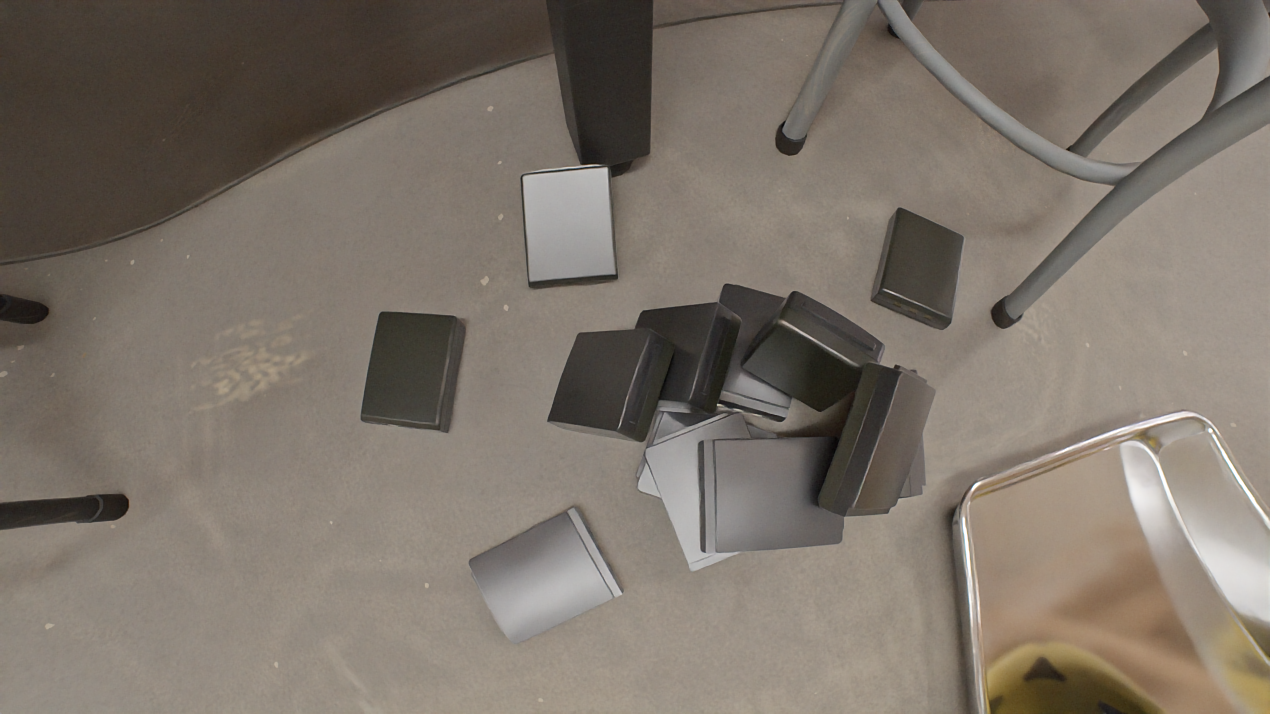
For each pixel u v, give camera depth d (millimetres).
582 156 467
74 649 401
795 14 593
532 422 466
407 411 438
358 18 601
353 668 405
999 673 403
